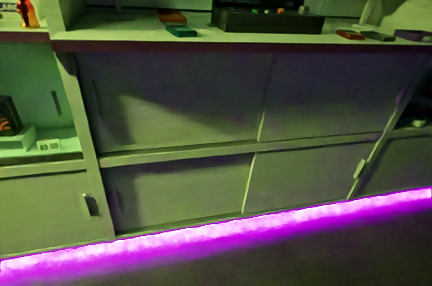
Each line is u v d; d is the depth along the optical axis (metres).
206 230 1.225
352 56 0.826
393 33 0.920
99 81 0.690
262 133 0.920
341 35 0.782
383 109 1.008
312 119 0.942
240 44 0.620
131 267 1.048
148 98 0.754
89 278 0.999
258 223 1.281
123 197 0.955
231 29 0.708
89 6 0.854
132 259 1.077
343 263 1.128
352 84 0.894
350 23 1.083
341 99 0.921
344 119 0.985
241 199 1.141
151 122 0.802
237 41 0.621
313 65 0.809
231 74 0.777
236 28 0.710
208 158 0.950
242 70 0.778
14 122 0.781
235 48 0.623
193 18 0.892
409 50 0.761
